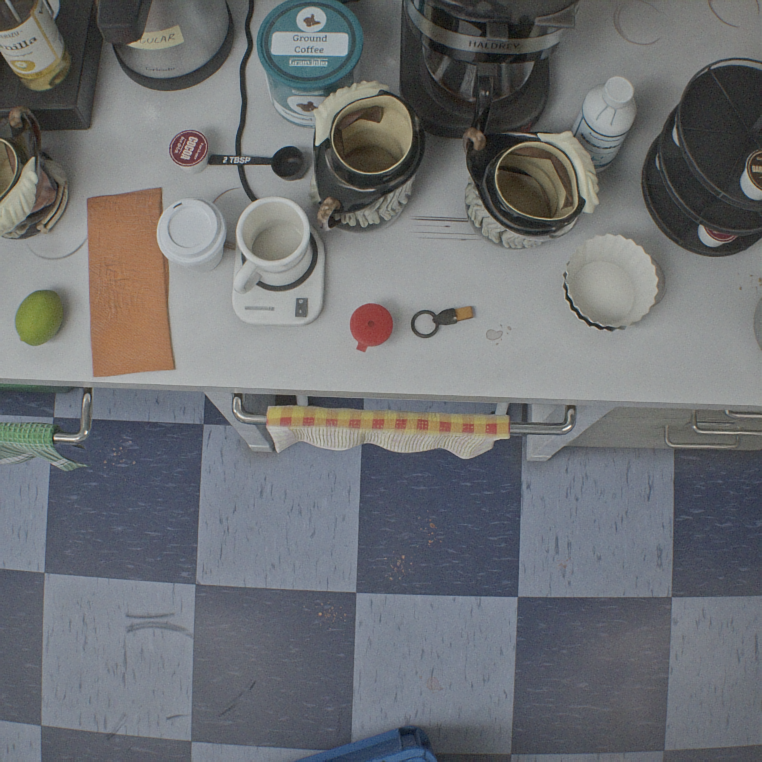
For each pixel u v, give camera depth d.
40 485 2.107
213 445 2.123
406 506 2.103
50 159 1.369
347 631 2.060
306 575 2.079
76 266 1.372
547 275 1.370
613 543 2.090
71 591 2.070
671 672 2.043
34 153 1.269
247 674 2.044
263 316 1.340
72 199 1.388
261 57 1.275
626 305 1.339
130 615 2.062
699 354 1.353
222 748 2.016
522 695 2.037
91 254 1.372
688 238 1.353
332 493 2.107
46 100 1.327
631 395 1.343
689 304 1.364
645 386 1.345
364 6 1.439
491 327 1.358
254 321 1.340
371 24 1.434
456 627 2.061
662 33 1.435
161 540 2.089
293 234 1.348
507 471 2.116
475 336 1.356
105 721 2.023
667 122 1.268
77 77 1.333
